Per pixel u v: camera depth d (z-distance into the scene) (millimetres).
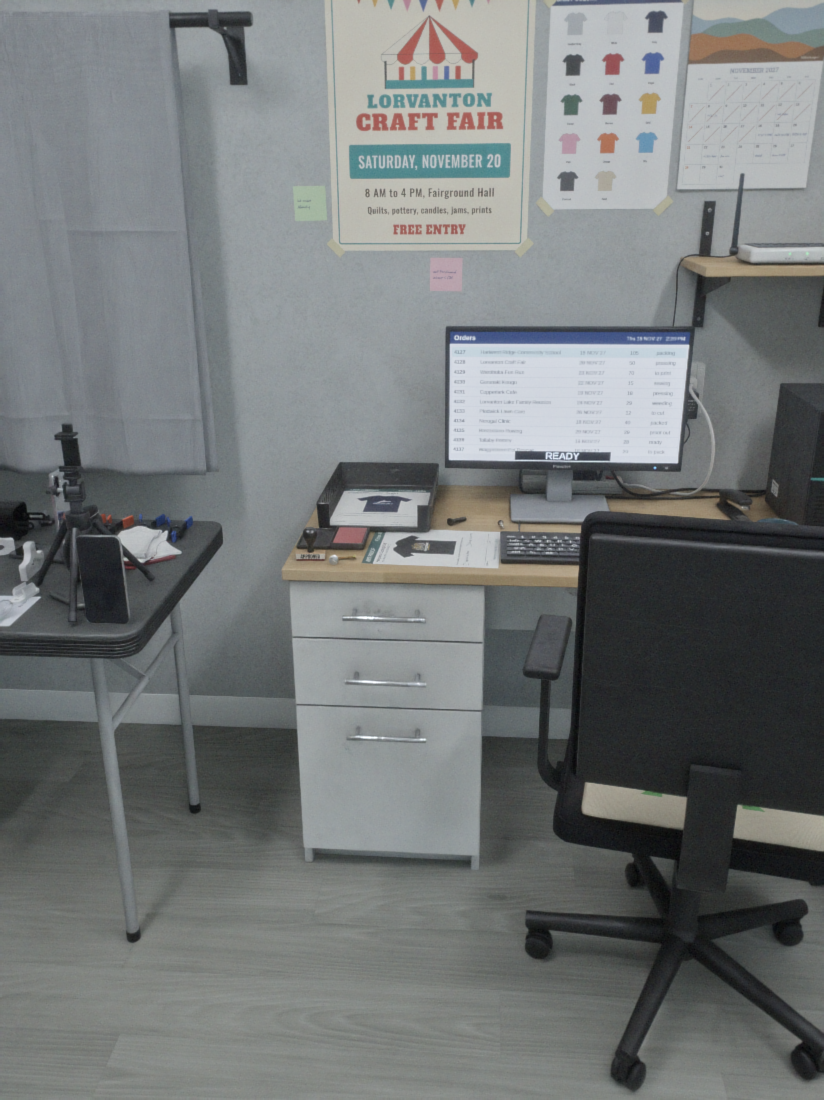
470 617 1943
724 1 2037
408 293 2306
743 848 1525
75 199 2129
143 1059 1723
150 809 2406
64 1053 1738
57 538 1772
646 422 2159
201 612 2656
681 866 1467
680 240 2215
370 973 1903
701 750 1403
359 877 2165
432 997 1846
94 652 1661
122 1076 1692
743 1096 1648
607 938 1987
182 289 2175
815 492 1977
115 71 2022
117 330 2198
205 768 2573
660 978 1739
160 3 2130
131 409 2260
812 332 2264
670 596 1311
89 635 1652
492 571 1908
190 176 2252
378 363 2371
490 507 2287
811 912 2057
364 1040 1756
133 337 2207
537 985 1873
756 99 2096
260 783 2506
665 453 2180
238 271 2320
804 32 2046
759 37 2055
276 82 2167
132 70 2023
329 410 2423
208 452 2340
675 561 1287
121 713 1878
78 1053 1737
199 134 2218
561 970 1908
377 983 1879
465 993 1855
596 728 1433
